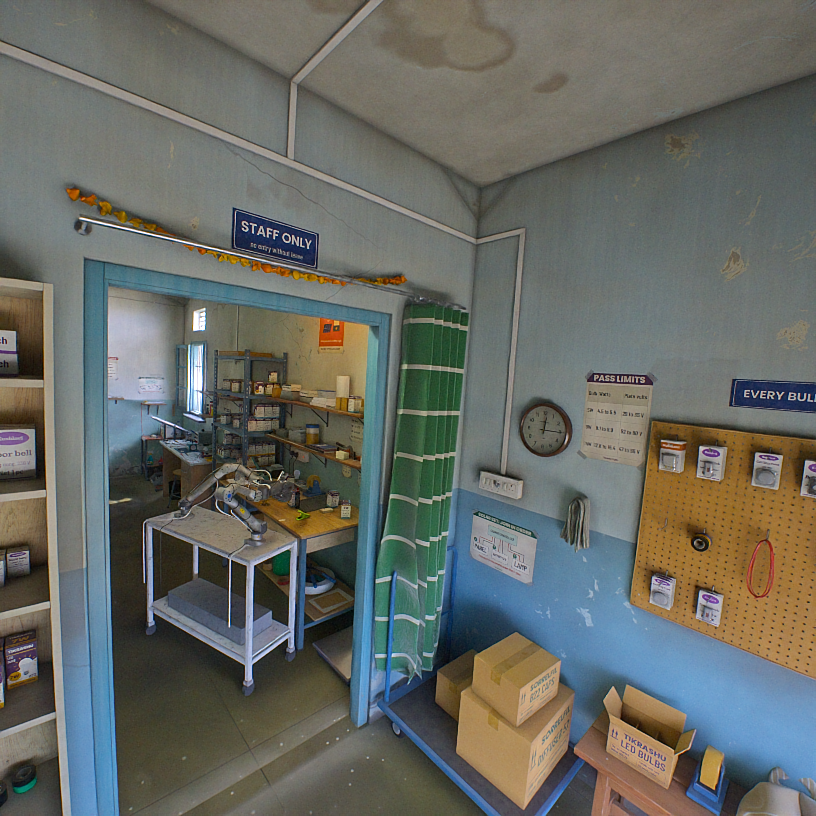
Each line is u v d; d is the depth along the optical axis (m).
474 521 2.303
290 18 1.200
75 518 1.182
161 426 6.450
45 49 1.023
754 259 1.382
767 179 1.349
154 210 1.235
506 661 1.730
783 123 1.312
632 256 1.674
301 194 1.550
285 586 3.077
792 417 1.316
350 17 1.185
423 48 1.290
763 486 1.338
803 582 1.280
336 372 3.324
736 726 1.426
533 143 1.783
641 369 1.657
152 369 6.406
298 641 2.615
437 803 1.718
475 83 1.435
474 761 1.714
